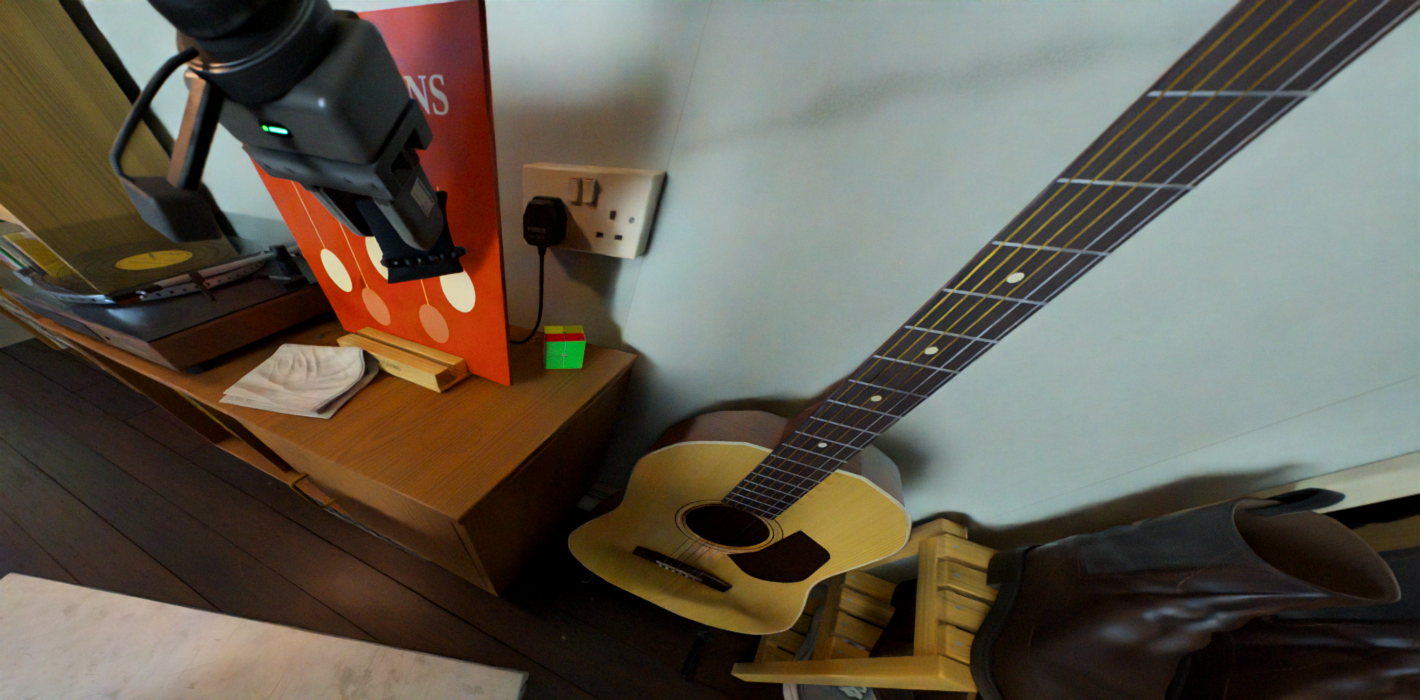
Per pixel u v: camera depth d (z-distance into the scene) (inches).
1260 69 5.50
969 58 9.23
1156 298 10.84
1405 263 8.70
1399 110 7.49
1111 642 12.22
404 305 16.82
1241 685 12.12
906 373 10.17
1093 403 13.42
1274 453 12.25
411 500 13.49
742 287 15.85
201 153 6.56
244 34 5.67
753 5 10.10
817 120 11.19
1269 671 11.94
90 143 22.64
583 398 17.31
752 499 15.86
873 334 14.95
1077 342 12.36
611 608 32.78
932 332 9.31
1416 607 10.39
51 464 46.14
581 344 17.64
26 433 50.33
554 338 17.64
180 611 13.86
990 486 17.66
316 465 18.03
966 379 14.67
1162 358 11.74
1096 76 8.67
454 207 11.46
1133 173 6.55
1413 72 7.18
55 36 19.95
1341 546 10.68
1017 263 7.89
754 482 15.21
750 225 14.01
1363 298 9.30
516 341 20.67
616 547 24.66
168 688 12.09
